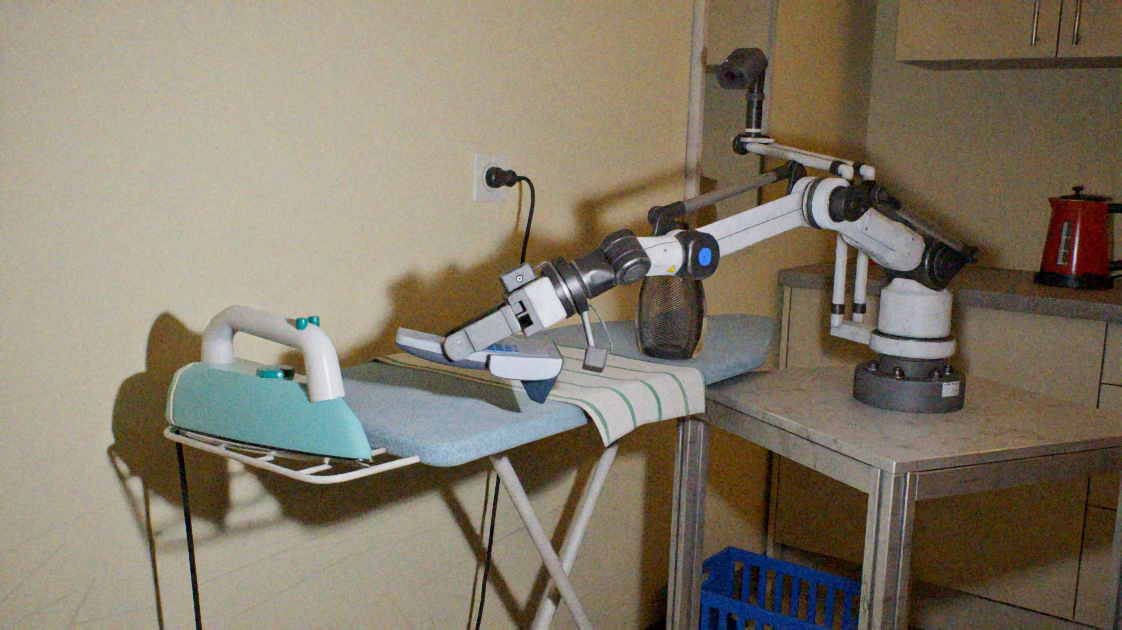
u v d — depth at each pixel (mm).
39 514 1264
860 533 2769
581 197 2071
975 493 2583
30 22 1187
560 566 1601
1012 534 2541
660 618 2535
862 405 1557
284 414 1132
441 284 1780
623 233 1194
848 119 3088
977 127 3027
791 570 2584
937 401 1519
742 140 1904
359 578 1708
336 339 1607
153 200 1335
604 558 2299
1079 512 2447
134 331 1336
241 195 1439
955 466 1318
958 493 1328
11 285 1205
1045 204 2943
